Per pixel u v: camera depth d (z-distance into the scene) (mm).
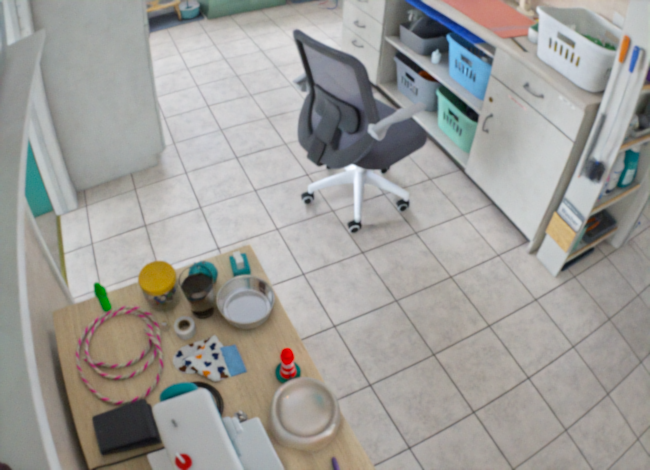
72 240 2283
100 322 1126
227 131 2932
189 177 2636
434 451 1680
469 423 1760
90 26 1922
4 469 190
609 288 2231
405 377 1897
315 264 2268
